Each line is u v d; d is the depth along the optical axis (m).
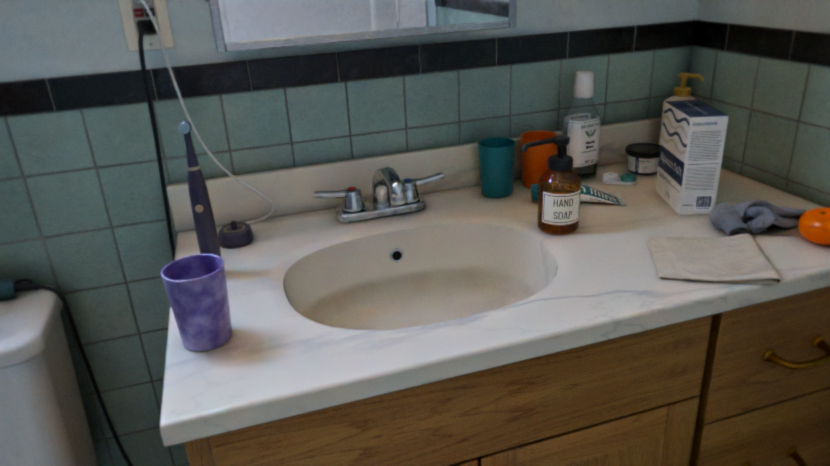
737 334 0.907
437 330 0.776
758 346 0.931
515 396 0.816
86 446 1.118
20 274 1.068
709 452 0.988
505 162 1.155
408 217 1.119
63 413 1.012
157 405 1.238
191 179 0.876
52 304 1.016
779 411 1.006
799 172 1.120
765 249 0.937
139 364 1.194
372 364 0.717
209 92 1.052
